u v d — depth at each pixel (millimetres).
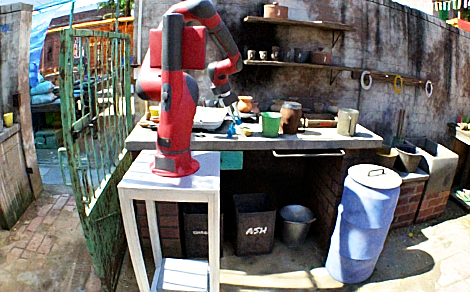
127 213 1045
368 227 1434
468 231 1874
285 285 1621
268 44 2130
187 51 1044
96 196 1335
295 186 2524
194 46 1028
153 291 1341
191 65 1055
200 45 1020
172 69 1035
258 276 1705
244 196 2034
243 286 1616
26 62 2029
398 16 2151
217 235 1079
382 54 2248
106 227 1450
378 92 2353
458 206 2328
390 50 2247
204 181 1077
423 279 1466
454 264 1524
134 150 1544
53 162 3193
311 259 1857
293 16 2084
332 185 1888
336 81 2281
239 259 1866
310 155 1598
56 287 1325
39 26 2313
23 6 1745
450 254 1644
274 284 1633
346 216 1530
